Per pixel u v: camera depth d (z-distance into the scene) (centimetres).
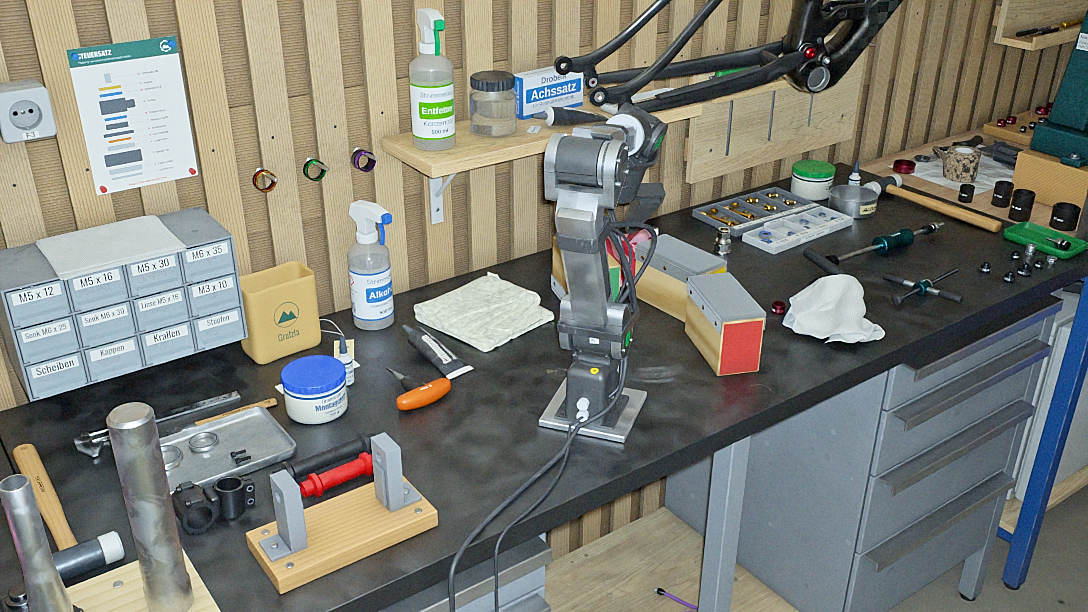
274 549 120.2
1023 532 240.9
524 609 141.1
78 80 140.4
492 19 177.9
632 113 143.4
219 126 154.6
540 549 136.5
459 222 190.5
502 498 133.4
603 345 142.4
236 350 167.1
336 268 176.4
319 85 161.6
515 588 140.7
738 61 181.4
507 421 149.2
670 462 143.1
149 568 108.7
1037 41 256.7
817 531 207.0
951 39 257.4
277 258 169.0
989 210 226.9
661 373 161.2
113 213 150.2
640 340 170.5
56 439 144.7
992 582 250.9
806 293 171.6
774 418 154.5
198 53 148.6
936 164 253.1
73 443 143.9
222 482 130.2
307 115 164.0
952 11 255.1
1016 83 286.7
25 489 97.5
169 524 107.6
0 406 151.3
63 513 127.5
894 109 254.4
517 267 195.3
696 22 162.5
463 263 194.8
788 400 154.9
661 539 239.0
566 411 146.9
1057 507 276.6
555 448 143.3
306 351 166.9
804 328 172.3
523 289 178.4
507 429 147.4
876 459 189.0
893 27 241.6
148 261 141.7
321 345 168.6
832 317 171.5
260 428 146.8
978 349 188.1
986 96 276.8
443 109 162.7
